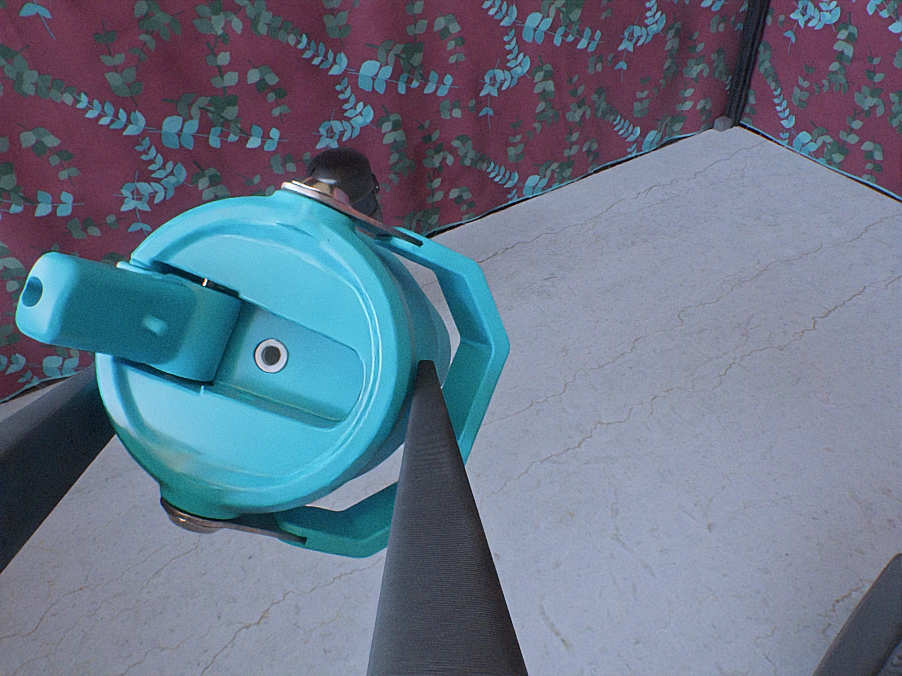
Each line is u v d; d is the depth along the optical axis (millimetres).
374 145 825
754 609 540
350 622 559
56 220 696
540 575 576
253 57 697
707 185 989
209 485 139
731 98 1078
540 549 593
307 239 140
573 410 703
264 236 141
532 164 969
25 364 777
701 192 977
